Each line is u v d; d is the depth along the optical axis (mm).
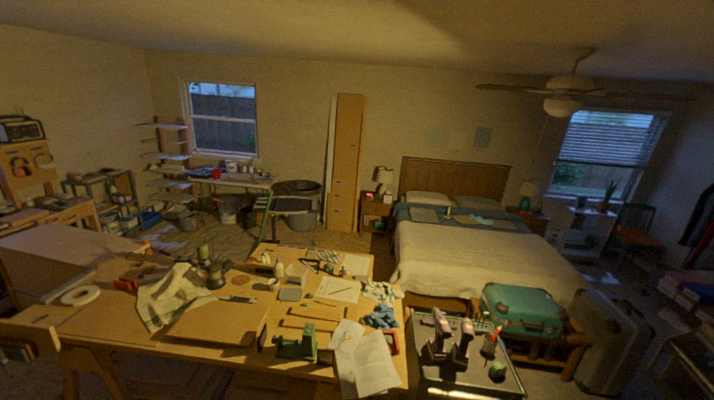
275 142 4566
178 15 1649
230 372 1933
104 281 1893
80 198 3102
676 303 3494
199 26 1960
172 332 1509
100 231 3338
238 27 1880
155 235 4122
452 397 1427
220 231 4349
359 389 1346
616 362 2158
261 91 4313
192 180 4250
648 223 4117
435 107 4123
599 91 3835
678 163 3865
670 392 1864
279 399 1800
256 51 3370
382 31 1660
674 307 3421
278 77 4216
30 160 2934
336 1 1138
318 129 4418
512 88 1877
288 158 4636
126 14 1748
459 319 1848
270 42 2490
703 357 1739
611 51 1816
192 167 4719
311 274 2103
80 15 1917
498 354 1625
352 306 1798
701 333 1674
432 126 4218
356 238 4433
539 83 3877
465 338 1456
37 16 2113
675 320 3110
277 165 4699
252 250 3926
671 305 3452
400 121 4243
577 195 4200
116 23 2124
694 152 3689
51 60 3152
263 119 4458
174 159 4291
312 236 4399
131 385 1806
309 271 2235
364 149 4448
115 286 1833
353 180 4467
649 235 4077
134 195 4024
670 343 1753
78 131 3496
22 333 1452
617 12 1046
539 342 2309
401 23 1430
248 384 1863
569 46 1736
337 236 4452
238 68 4235
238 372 1947
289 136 4507
